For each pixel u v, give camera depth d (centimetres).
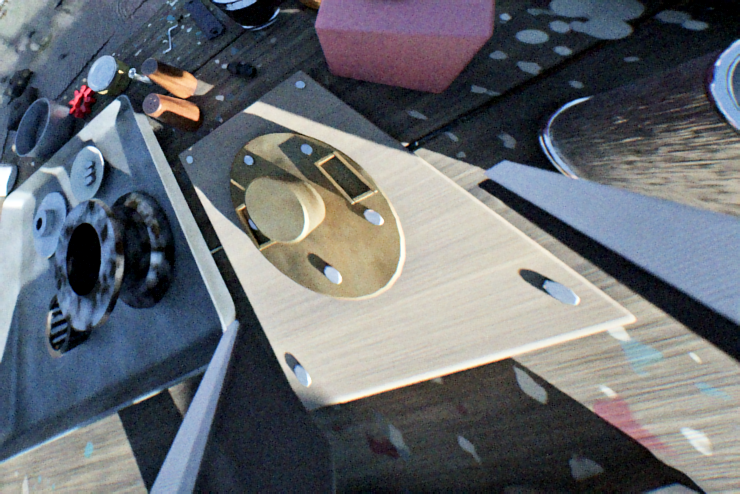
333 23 16.6
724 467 9.8
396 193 17.6
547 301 12.6
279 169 21.7
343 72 23.0
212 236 25.2
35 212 45.4
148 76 31.0
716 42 13.7
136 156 36.3
